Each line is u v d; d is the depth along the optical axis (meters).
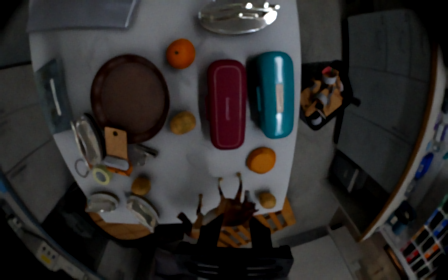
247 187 0.397
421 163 0.440
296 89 0.273
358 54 0.720
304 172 1.547
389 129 0.624
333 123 1.257
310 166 1.510
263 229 0.191
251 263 0.153
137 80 0.247
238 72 0.219
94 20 0.163
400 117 0.512
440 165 0.333
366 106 0.806
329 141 1.360
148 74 0.243
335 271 1.496
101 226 1.134
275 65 0.213
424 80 0.261
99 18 0.164
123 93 0.256
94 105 0.245
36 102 0.705
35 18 0.104
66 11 0.132
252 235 0.224
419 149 0.386
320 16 0.758
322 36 0.850
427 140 0.358
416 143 0.400
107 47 0.209
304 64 0.811
